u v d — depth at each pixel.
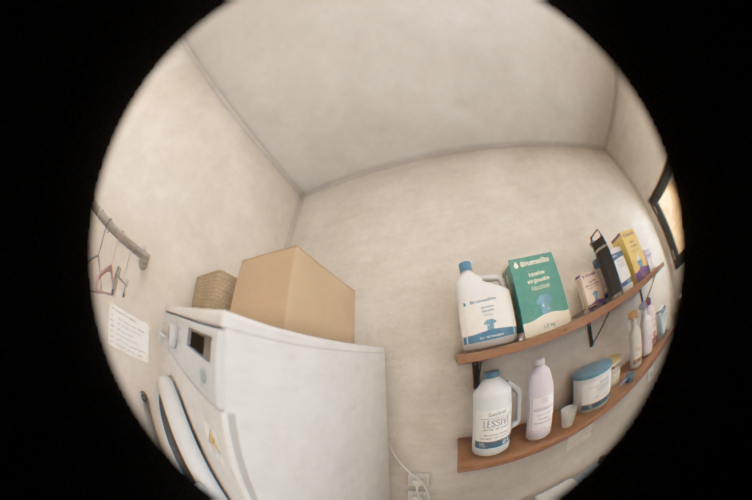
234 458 0.066
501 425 0.288
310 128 0.891
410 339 0.663
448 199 0.902
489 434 0.286
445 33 0.411
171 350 0.181
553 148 0.835
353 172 1.214
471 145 1.011
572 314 0.465
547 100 0.581
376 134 0.973
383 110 0.838
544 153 0.841
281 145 0.952
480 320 0.479
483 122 0.854
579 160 0.719
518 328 0.453
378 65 0.602
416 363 0.613
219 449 0.067
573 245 0.571
